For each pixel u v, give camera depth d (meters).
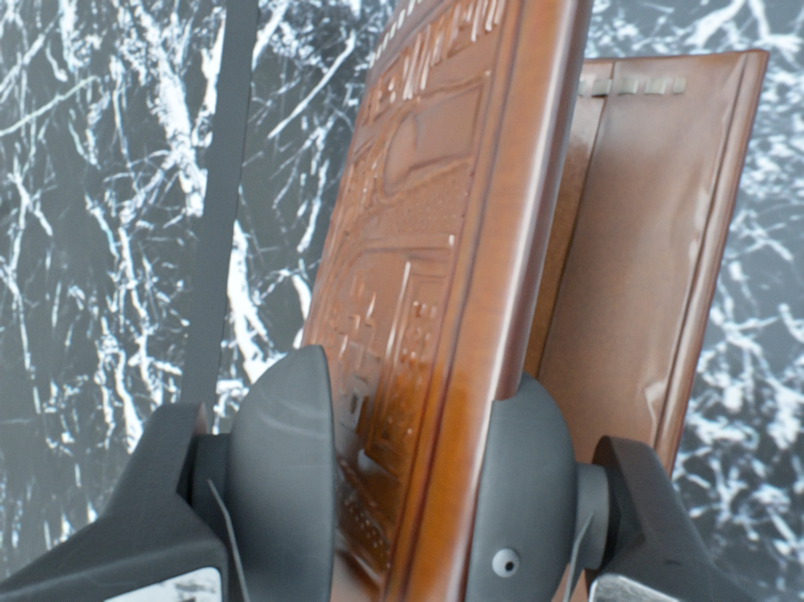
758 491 0.113
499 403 0.069
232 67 0.187
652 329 0.118
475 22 0.086
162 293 0.186
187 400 0.175
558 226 0.133
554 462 0.067
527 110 0.071
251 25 0.186
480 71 0.081
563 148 0.071
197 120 0.190
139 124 0.201
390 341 0.089
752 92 0.115
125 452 0.183
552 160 0.069
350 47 0.168
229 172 0.181
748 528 0.113
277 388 0.070
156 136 0.197
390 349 0.089
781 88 0.121
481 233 0.074
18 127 0.230
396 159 0.101
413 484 0.077
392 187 0.102
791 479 0.111
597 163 0.130
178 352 0.180
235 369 0.170
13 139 0.231
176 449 0.063
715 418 0.118
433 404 0.076
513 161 0.072
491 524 0.061
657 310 0.118
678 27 0.131
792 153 0.118
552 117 0.069
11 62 0.238
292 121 0.174
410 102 0.102
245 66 0.184
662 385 0.115
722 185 0.115
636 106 0.127
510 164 0.072
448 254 0.080
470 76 0.083
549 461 0.067
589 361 0.124
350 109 0.165
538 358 0.130
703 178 0.117
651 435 0.114
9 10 0.244
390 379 0.086
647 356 0.117
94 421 0.190
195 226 0.184
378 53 0.142
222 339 0.173
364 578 0.082
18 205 0.223
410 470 0.078
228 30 0.190
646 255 0.121
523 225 0.069
